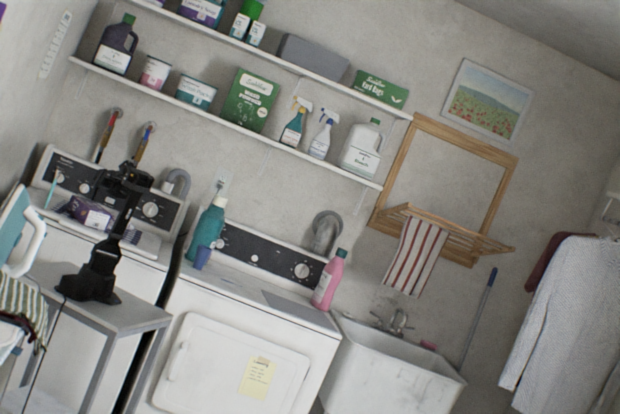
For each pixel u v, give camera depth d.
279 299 3.754
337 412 3.819
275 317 3.521
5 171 3.513
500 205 4.406
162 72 3.954
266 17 4.170
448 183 4.362
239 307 3.500
